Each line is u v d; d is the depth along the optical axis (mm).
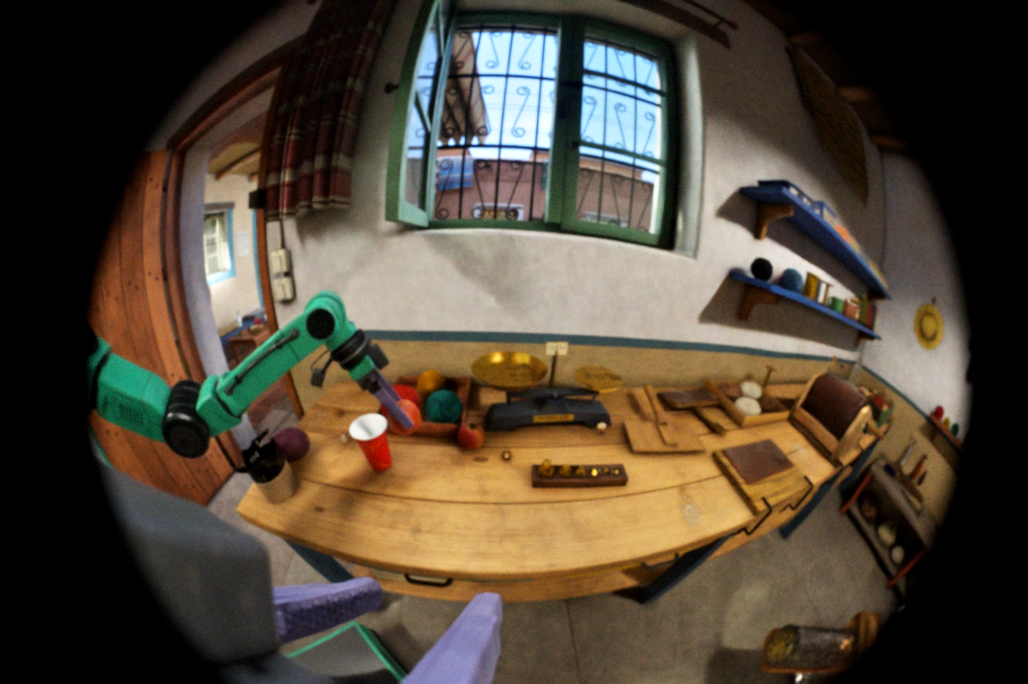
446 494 476
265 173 450
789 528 876
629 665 531
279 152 375
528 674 528
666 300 794
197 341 768
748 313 790
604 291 770
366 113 453
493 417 645
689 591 794
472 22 424
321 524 349
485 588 726
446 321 772
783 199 486
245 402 222
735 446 587
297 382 809
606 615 756
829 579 498
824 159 479
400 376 790
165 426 113
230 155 1055
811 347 952
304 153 398
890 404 556
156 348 432
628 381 919
